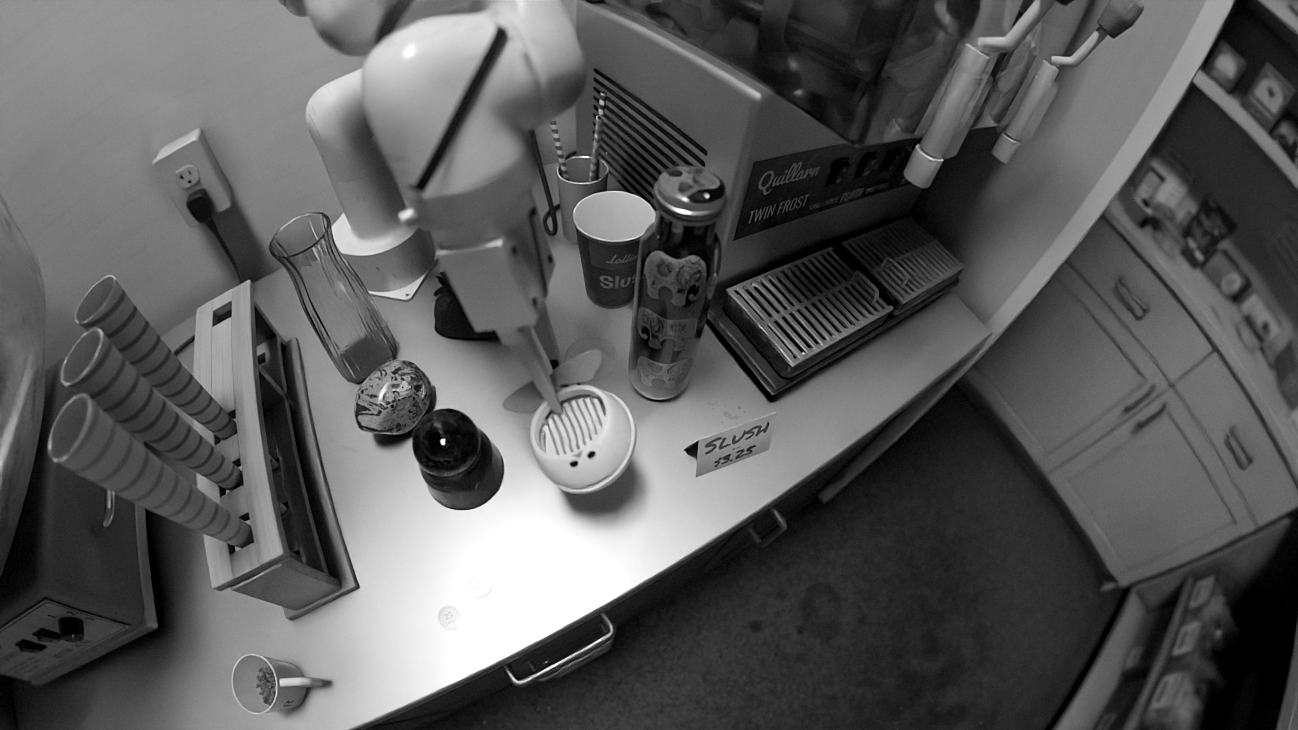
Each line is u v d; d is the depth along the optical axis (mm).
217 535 265
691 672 1078
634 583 439
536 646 411
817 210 543
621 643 1105
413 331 571
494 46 189
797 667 1093
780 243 559
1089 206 448
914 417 910
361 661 369
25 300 179
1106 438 1071
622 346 583
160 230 458
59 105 234
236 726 304
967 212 627
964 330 657
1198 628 686
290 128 501
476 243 256
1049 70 329
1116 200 883
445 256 261
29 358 183
